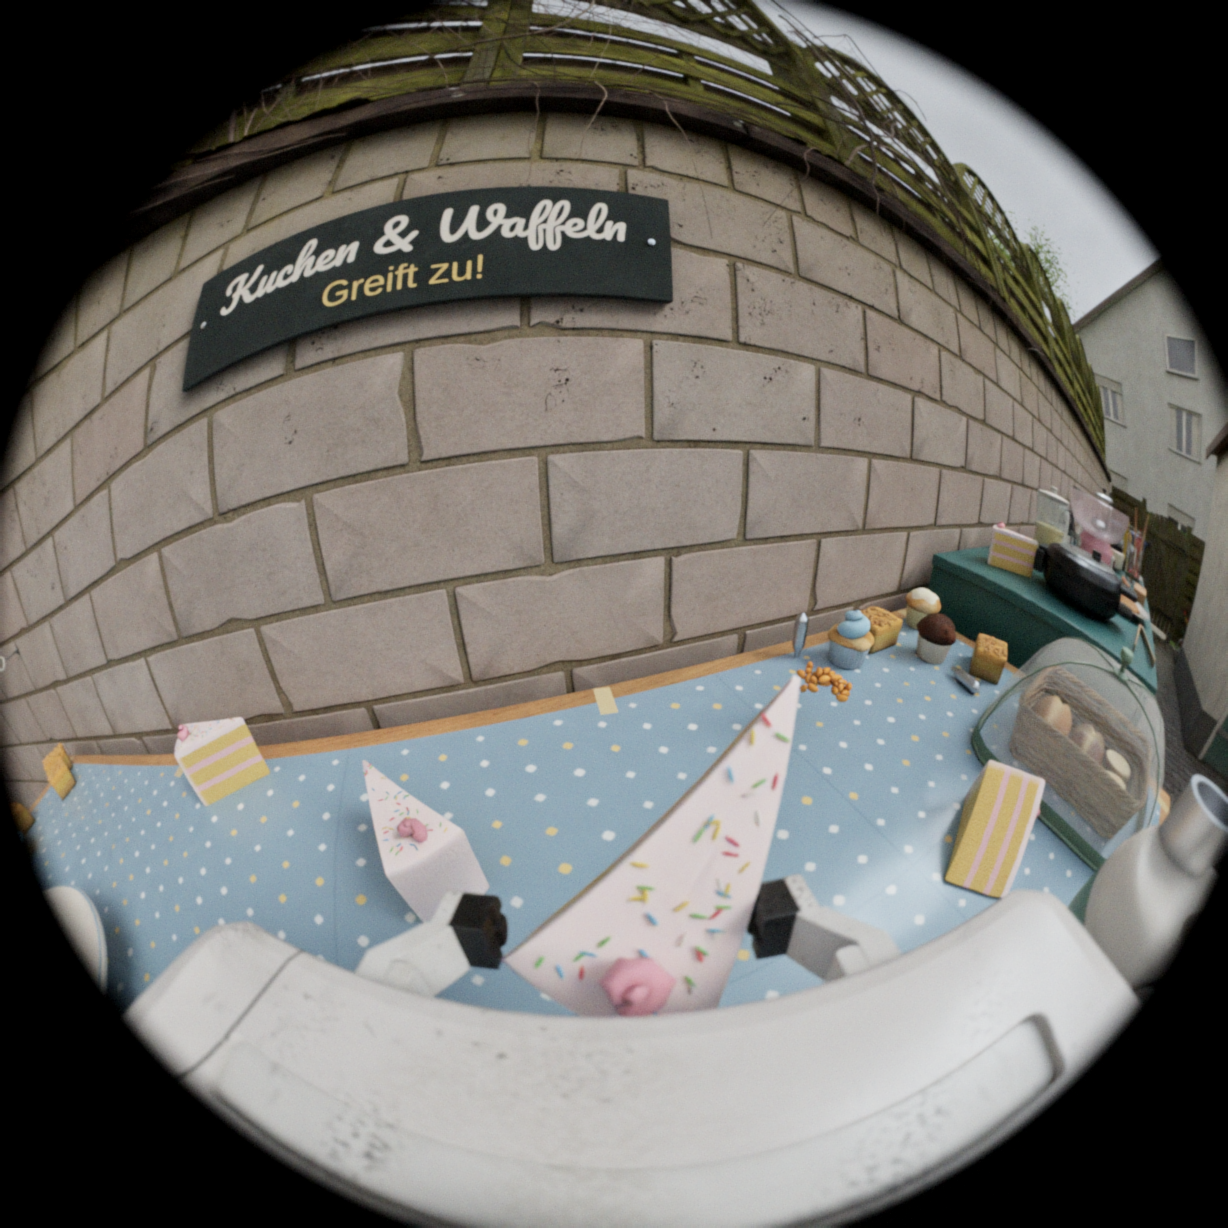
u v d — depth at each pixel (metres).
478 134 0.203
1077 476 1.221
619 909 0.093
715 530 0.527
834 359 0.488
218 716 0.364
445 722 0.450
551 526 0.454
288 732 0.416
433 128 0.170
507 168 0.252
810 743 0.409
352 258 0.240
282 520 0.336
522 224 0.290
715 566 0.548
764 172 0.325
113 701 0.245
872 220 0.396
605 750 0.415
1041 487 0.940
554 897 0.266
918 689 0.475
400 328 0.311
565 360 0.386
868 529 0.634
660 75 0.222
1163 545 1.504
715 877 0.095
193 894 0.154
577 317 0.370
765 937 0.083
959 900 0.207
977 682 0.443
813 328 0.459
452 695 0.485
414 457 0.374
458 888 0.239
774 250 0.393
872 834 0.294
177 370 0.187
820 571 0.622
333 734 0.443
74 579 0.149
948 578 0.667
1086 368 1.436
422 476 0.383
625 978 0.075
